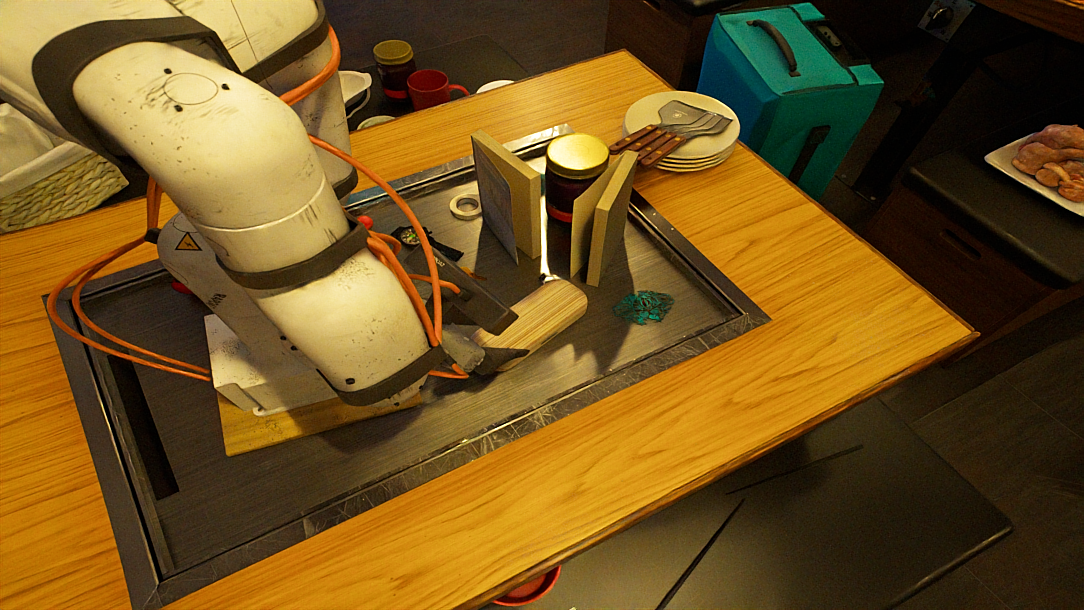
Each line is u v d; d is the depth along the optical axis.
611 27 2.031
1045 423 1.447
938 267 1.387
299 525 0.629
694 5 1.661
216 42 0.335
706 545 0.877
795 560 0.872
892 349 0.755
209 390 0.729
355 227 0.423
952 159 1.329
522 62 2.181
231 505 0.655
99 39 0.304
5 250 0.822
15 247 0.825
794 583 0.856
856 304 0.791
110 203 1.228
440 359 0.480
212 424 0.705
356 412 0.706
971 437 1.425
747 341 0.758
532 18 2.331
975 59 1.388
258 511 0.652
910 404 1.469
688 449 0.681
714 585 0.853
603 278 0.827
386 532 0.629
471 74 1.466
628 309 0.790
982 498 0.927
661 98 0.946
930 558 0.878
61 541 0.622
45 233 0.839
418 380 0.493
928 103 1.557
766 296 0.796
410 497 0.648
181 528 0.641
